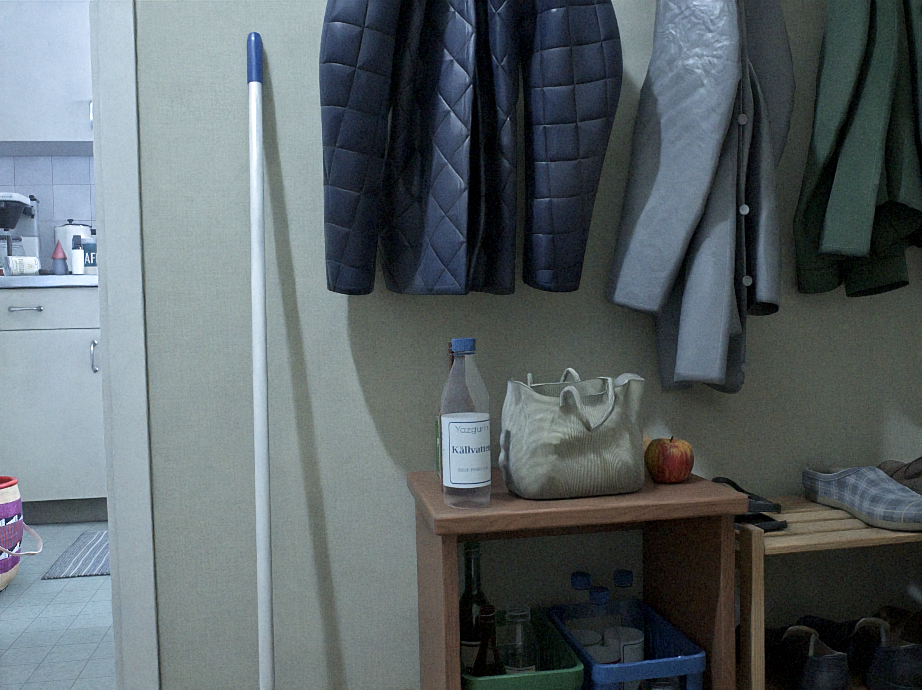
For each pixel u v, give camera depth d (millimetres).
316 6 1395
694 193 1308
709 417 1535
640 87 1494
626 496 1192
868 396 1588
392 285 1356
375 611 1443
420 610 1389
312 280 1408
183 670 1392
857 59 1372
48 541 2792
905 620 1468
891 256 1461
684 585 1320
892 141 1393
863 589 1600
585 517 1139
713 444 1538
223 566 1398
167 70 1359
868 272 1481
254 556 1406
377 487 1437
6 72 3154
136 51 1350
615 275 1399
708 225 1331
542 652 1407
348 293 1294
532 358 1476
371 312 1426
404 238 1332
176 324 1374
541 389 1300
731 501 1174
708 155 1297
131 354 1352
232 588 1402
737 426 1545
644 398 1513
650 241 1355
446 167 1240
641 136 1377
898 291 1592
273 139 1391
